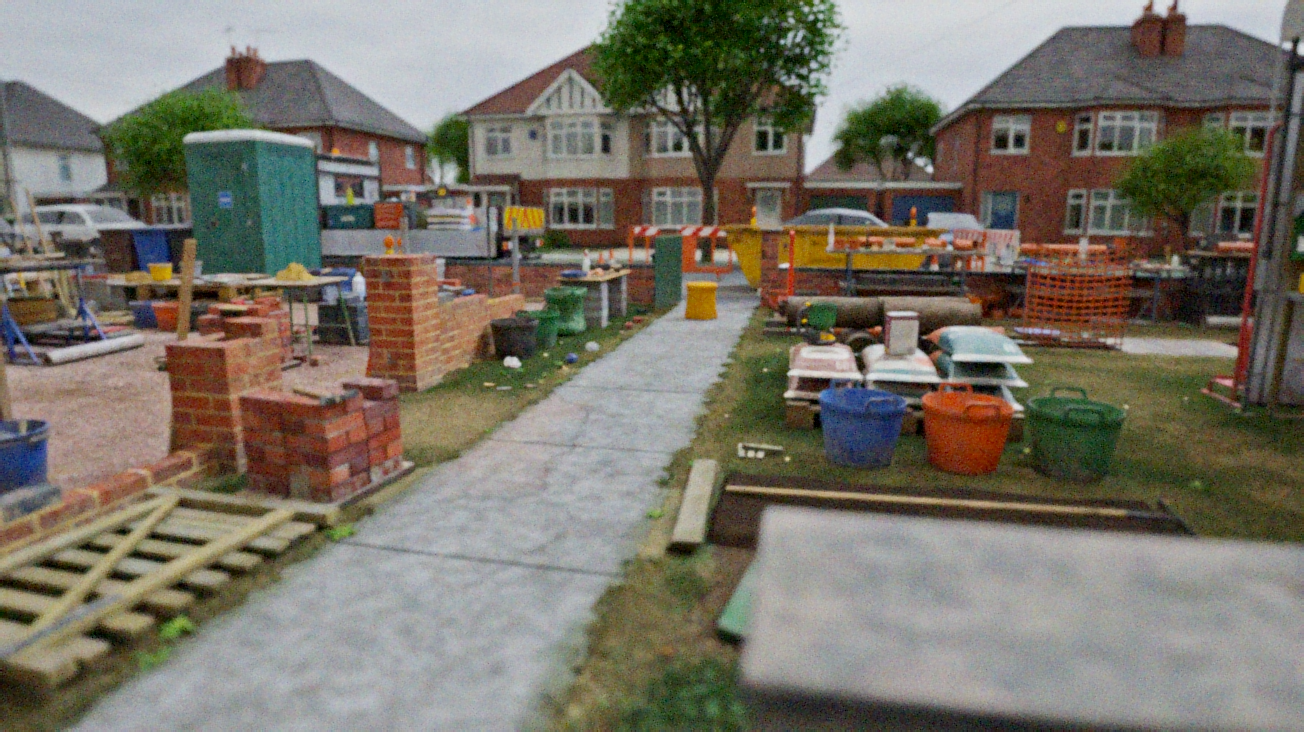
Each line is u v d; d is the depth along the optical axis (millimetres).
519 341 5568
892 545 1198
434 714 1580
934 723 812
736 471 3125
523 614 1998
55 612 1768
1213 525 2546
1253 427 3779
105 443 3469
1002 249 10622
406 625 1934
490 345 5842
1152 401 4355
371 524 2581
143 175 20680
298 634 1880
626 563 2290
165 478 2806
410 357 4487
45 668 1524
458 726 1543
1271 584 1048
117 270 10278
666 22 16196
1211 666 855
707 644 1866
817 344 4095
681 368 5342
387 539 2461
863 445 3130
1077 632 935
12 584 2028
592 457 3338
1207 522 2600
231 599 2029
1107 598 1020
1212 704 783
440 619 1967
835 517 1313
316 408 2614
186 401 3045
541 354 5795
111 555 2111
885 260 10416
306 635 1876
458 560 2314
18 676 1538
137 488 2679
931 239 8343
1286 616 959
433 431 3710
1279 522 2568
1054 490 2911
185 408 3053
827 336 4156
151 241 10021
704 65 15329
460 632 1905
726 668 1763
